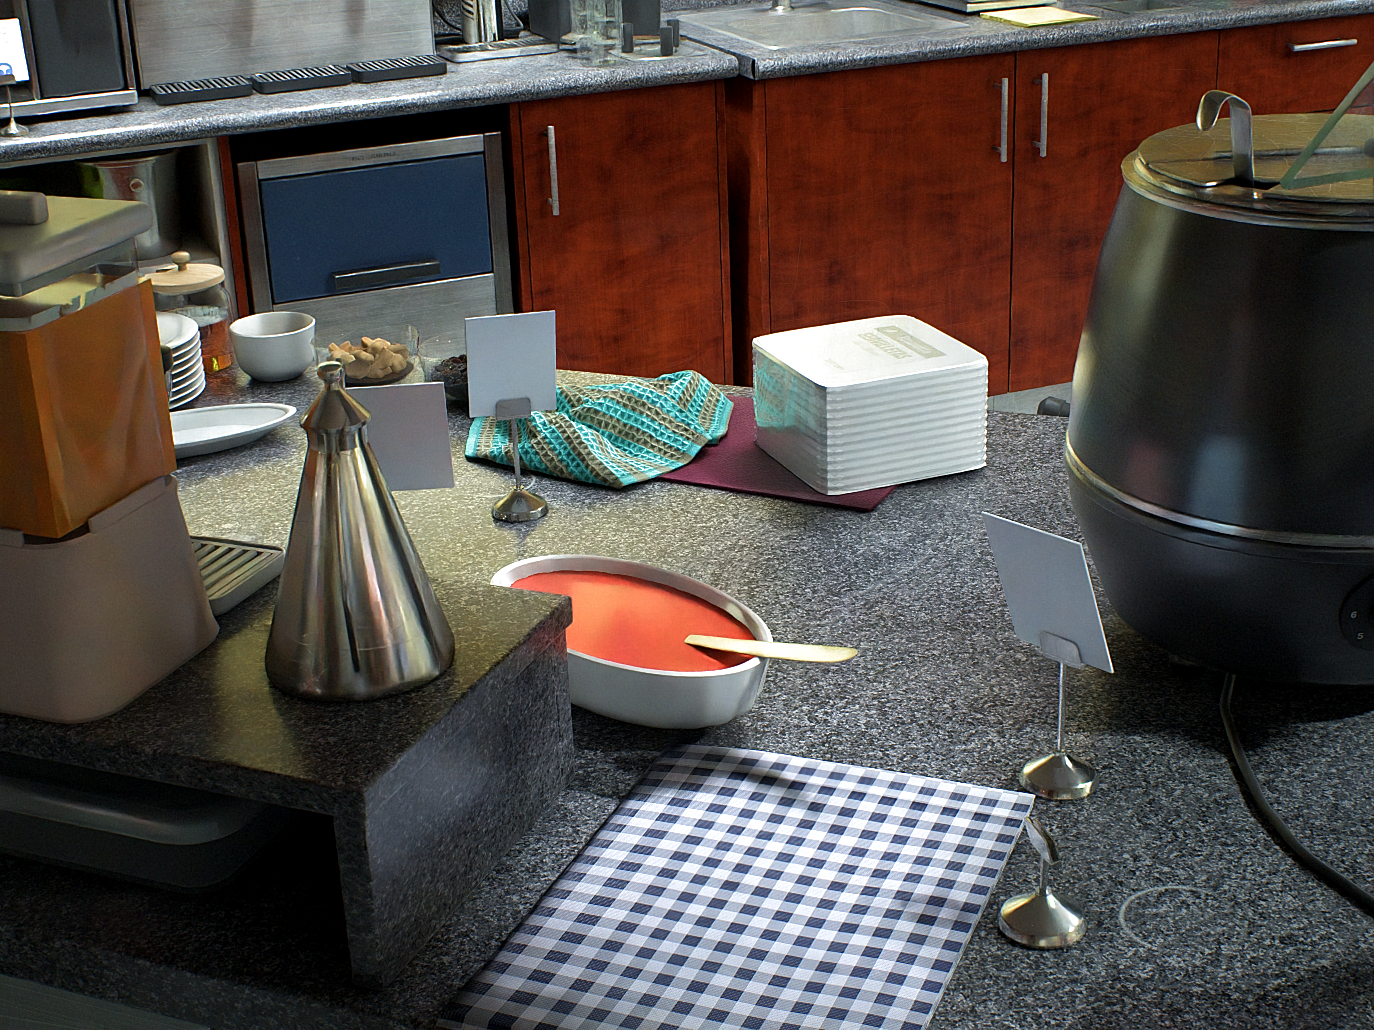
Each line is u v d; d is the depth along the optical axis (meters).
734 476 1.811
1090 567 1.607
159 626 1.184
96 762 1.127
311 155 3.682
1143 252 1.318
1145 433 1.320
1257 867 1.195
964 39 3.997
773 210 4.002
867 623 1.527
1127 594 1.399
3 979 1.255
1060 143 4.207
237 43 3.766
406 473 1.557
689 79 3.851
